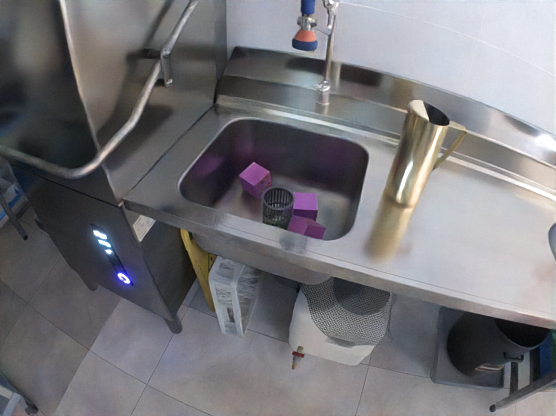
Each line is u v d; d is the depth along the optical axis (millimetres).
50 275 1568
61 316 1404
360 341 1125
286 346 1410
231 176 1194
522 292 627
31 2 414
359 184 1023
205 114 1099
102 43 555
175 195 819
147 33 679
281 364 1348
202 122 1062
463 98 977
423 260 701
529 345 936
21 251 1658
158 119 855
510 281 652
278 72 1179
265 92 1153
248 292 1593
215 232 739
